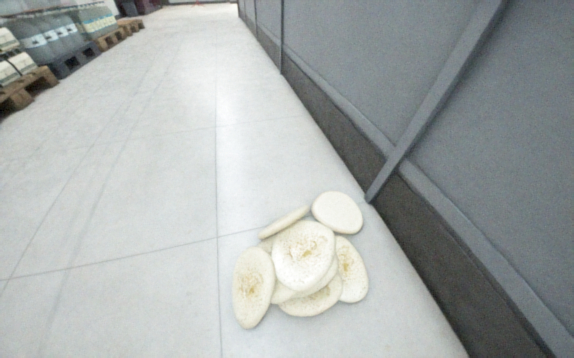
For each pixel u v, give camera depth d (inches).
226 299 16.47
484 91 10.42
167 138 33.04
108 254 18.80
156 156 29.67
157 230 20.92
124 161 28.76
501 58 9.27
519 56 8.51
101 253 18.83
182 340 14.28
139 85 50.00
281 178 26.81
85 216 21.80
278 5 46.51
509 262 10.42
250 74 55.65
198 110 40.13
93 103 42.78
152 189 25.01
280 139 33.21
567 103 7.18
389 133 18.90
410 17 13.99
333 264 14.99
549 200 8.34
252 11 87.81
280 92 46.91
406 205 18.13
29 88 48.85
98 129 34.99
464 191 12.66
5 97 37.43
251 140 32.89
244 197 24.41
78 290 16.26
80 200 23.41
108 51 78.15
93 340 13.78
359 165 25.03
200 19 145.53
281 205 23.65
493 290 11.33
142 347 13.78
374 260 19.03
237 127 35.67
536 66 7.96
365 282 16.91
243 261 16.53
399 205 19.07
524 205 9.42
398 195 18.98
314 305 15.00
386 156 19.94
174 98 44.20
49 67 51.61
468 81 11.16
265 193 24.92
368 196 23.38
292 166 28.54
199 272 18.00
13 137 33.24
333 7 23.81
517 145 9.36
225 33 101.51
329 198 23.47
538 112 8.26
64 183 25.35
